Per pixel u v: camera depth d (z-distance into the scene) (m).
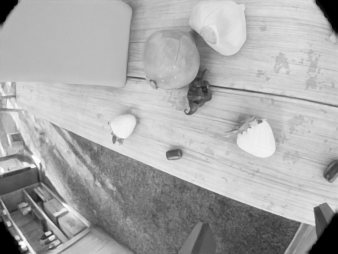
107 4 0.225
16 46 0.145
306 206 0.179
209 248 0.054
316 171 0.171
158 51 0.173
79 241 1.511
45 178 2.362
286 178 0.189
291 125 0.181
